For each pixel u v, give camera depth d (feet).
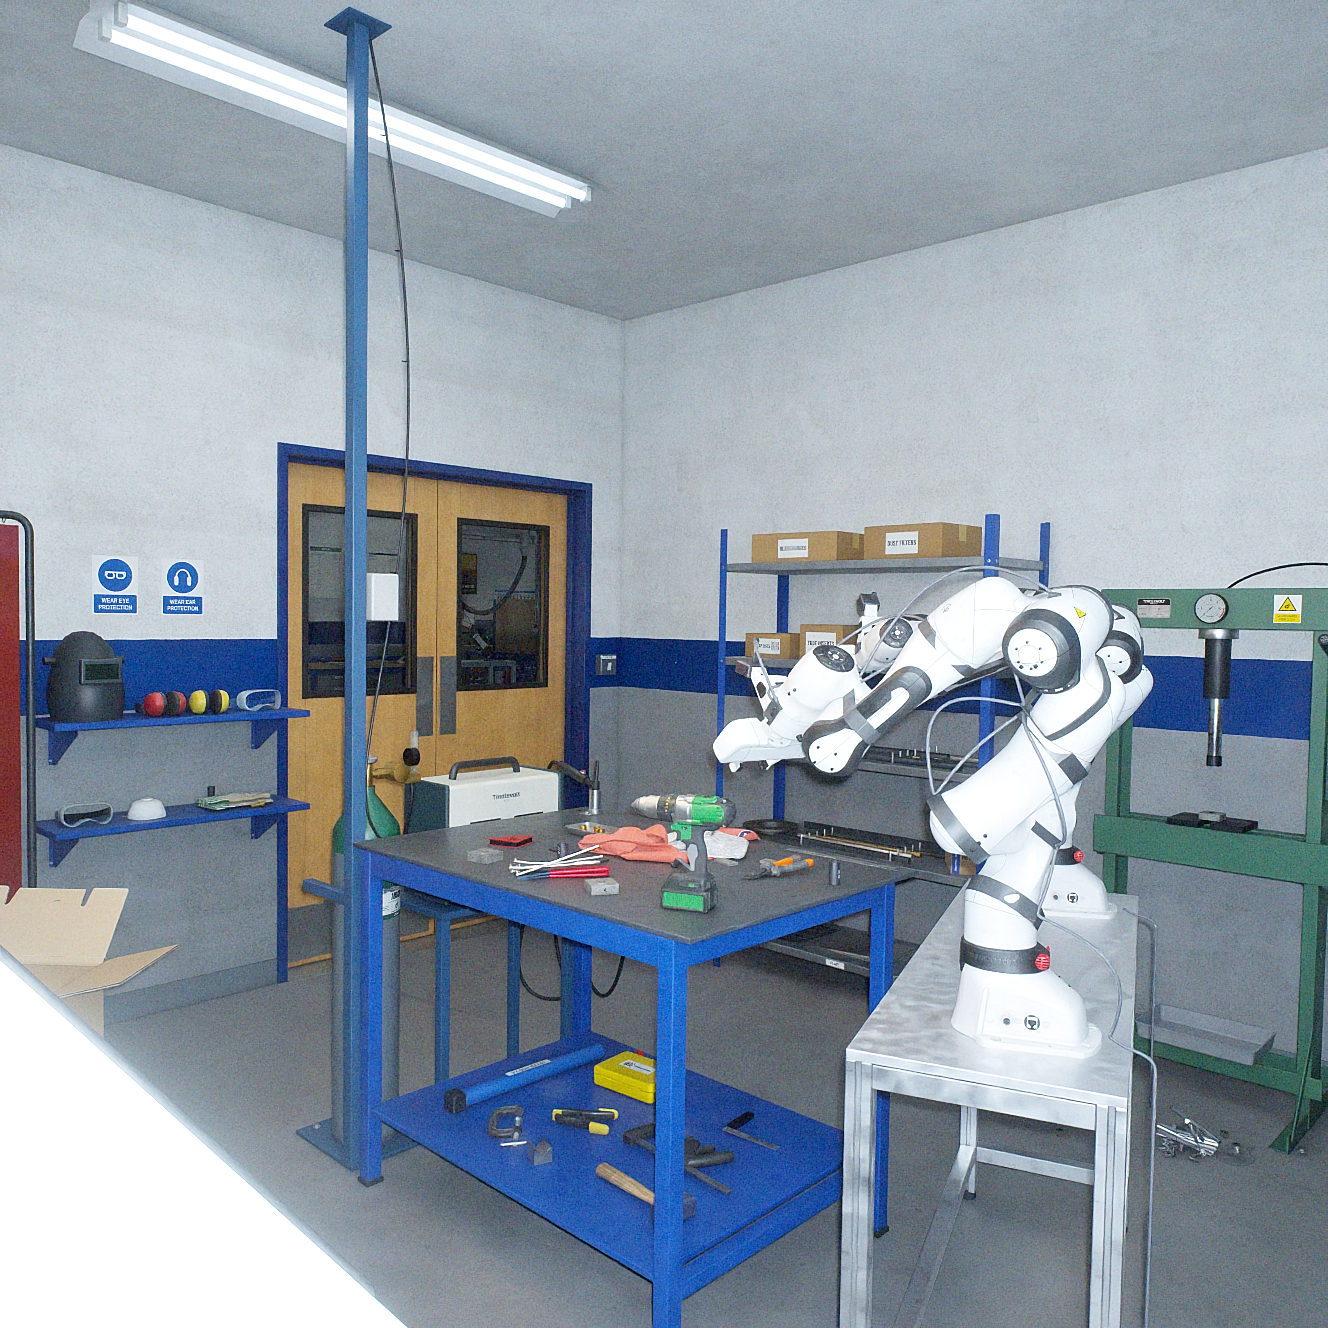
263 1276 1.024
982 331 13.648
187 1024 12.606
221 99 9.795
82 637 11.685
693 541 17.025
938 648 5.430
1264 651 11.531
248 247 13.392
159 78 9.983
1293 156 11.256
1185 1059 11.067
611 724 18.125
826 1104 10.781
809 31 9.016
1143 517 12.354
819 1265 8.096
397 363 14.951
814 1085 11.216
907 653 5.531
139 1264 0.942
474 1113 9.020
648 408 17.636
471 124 10.825
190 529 13.021
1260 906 11.604
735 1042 12.318
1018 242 13.303
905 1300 6.957
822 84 9.907
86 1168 0.907
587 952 10.798
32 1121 0.876
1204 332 11.875
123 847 12.614
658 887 7.794
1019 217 13.094
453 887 8.209
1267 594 10.471
